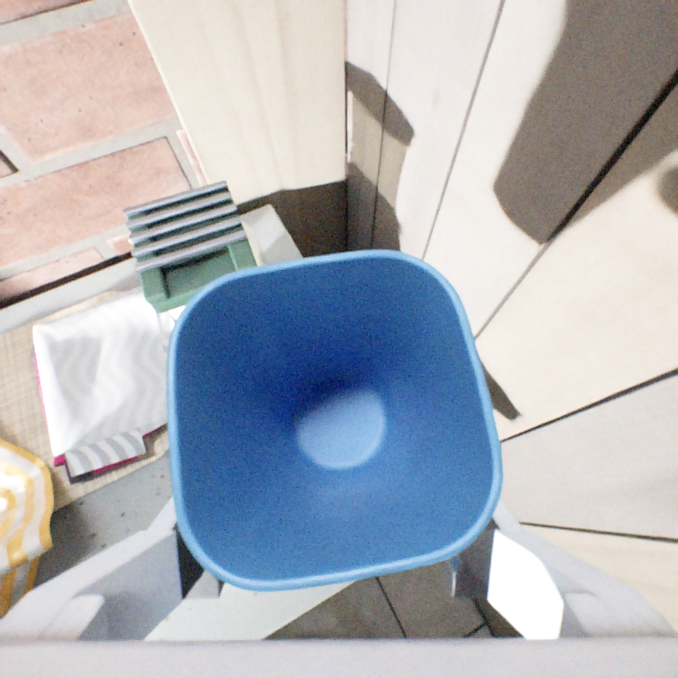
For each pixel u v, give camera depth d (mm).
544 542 74
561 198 208
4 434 318
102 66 269
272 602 269
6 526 264
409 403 126
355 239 550
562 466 326
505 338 318
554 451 327
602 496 294
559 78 180
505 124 220
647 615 57
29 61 248
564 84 179
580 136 183
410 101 290
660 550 262
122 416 298
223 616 266
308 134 395
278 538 83
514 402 350
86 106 284
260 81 327
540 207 224
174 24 267
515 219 246
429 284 81
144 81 288
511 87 206
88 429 292
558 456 325
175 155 349
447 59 238
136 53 272
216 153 363
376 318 110
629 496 266
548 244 238
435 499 86
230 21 281
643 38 145
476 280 318
